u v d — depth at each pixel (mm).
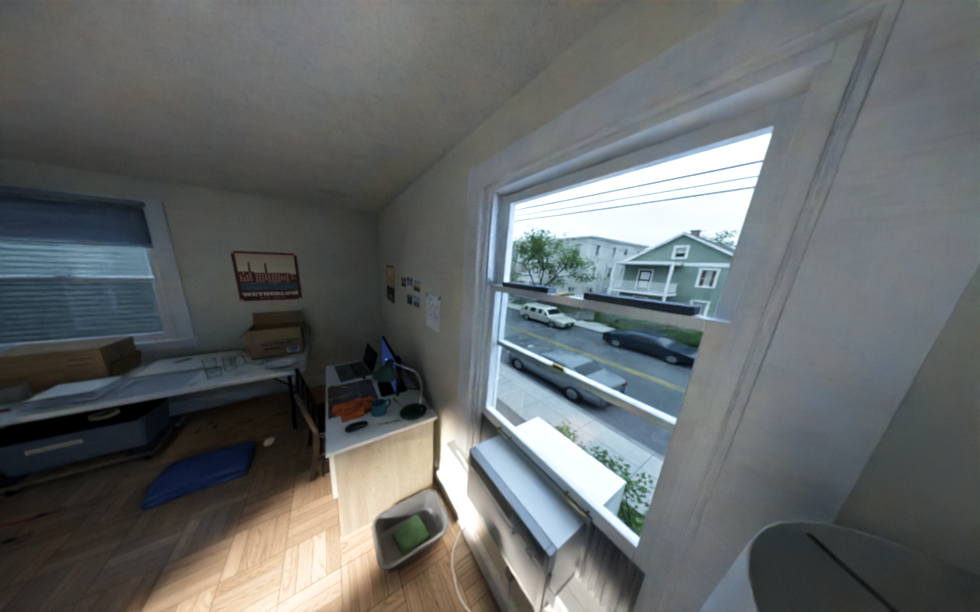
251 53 623
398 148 1112
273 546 1193
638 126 461
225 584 1048
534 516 676
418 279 1646
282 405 2246
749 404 350
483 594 1052
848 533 241
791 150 321
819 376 297
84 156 1374
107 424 1495
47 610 951
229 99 812
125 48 624
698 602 421
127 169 1565
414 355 1870
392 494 1356
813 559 259
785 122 359
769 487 340
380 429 1263
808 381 305
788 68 312
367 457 1213
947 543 251
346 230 2525
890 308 256
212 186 1876
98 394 1404
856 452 280
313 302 2513
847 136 270
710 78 359
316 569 1112
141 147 1221
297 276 2385
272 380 2475
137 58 655
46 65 695
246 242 2125
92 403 1373
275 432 1965
